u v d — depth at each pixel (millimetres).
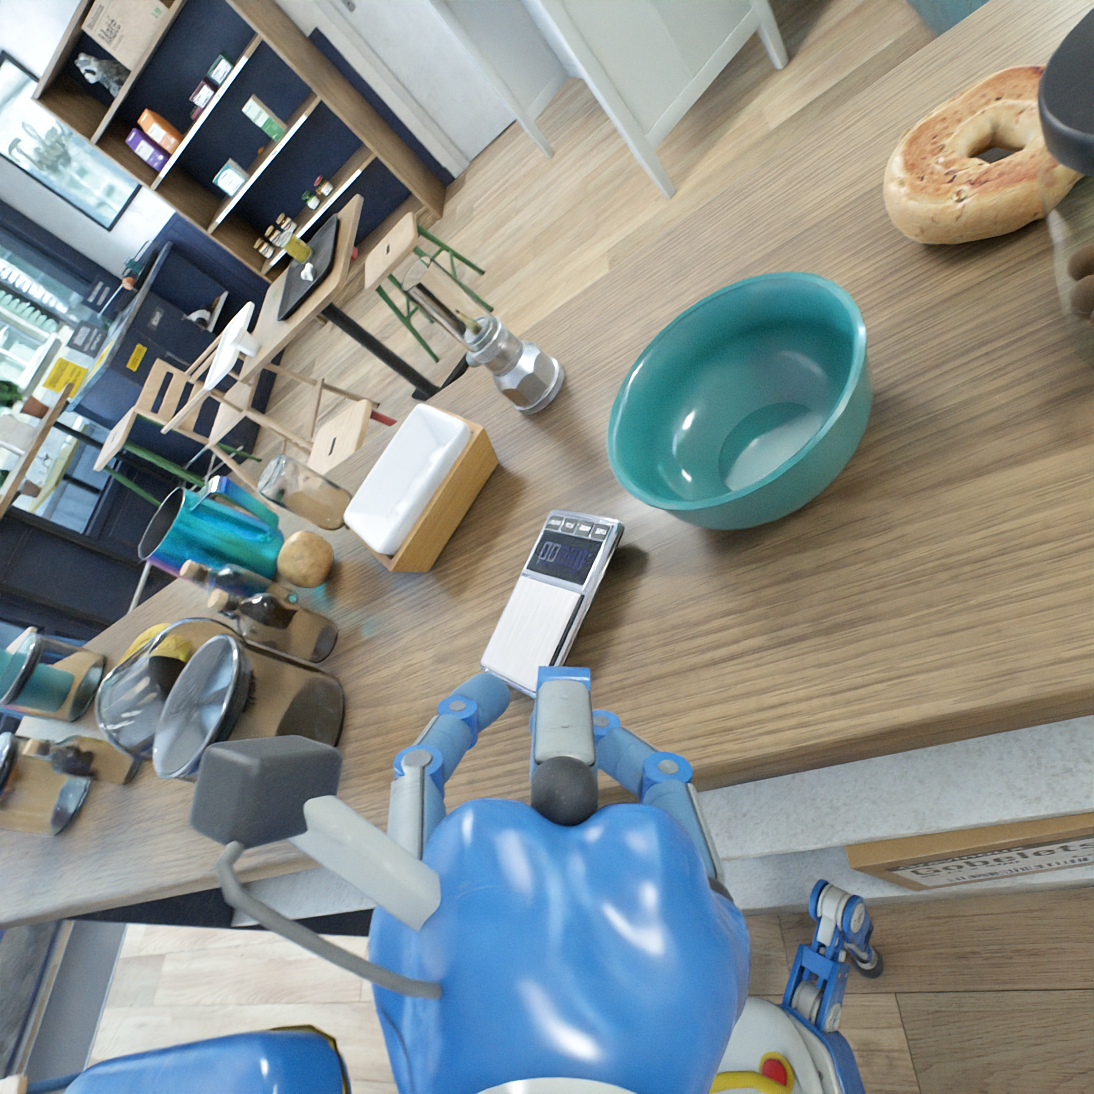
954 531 273
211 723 428
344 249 2236
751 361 360
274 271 4342
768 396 358
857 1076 875
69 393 3710
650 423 366
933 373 309
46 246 4294
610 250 2570
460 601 468
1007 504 264
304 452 3561
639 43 2117
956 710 247
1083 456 254
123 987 2553
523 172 3462
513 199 3395
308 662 570
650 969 143
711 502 283
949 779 602
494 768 380
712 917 157
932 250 339
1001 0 383
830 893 948
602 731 253
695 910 154
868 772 647
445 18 2822
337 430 2373
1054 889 972
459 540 501
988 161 340
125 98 3594
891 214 339
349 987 1802
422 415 533
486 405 562
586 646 374
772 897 1115
